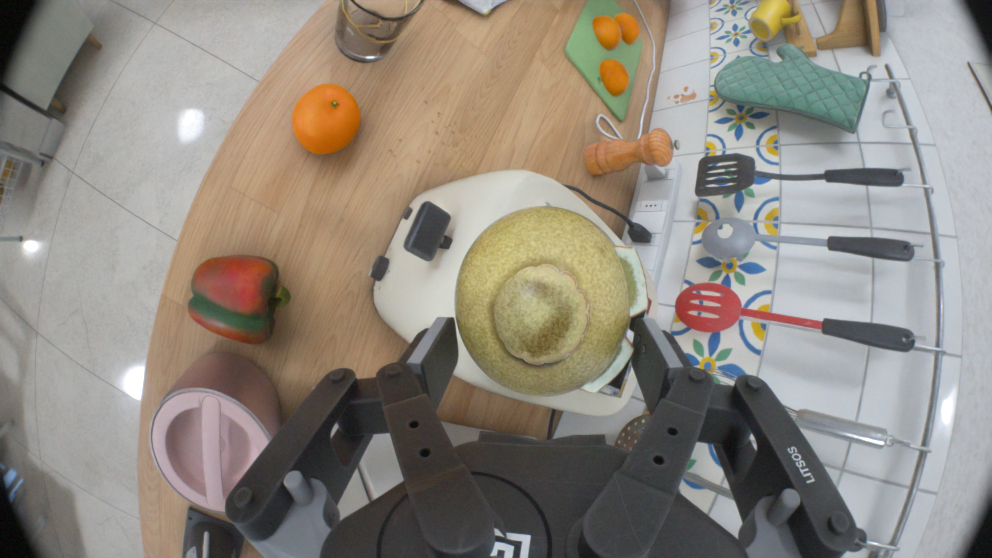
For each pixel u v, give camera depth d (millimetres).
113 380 517
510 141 415
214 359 209
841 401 210
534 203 205
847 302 238
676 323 435
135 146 531
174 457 144
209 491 154
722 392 77
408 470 53
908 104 163
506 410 456
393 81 313
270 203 255
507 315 96
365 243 319
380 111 310
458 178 376
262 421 191
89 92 336
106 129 432
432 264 214
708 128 498
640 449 54
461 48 355
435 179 359
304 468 60
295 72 248
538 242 104
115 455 479
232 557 194
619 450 62
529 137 434
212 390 164
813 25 321
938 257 118
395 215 336
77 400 387
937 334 108
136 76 467
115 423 503
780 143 369
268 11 728
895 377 158
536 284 94
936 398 92
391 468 211
